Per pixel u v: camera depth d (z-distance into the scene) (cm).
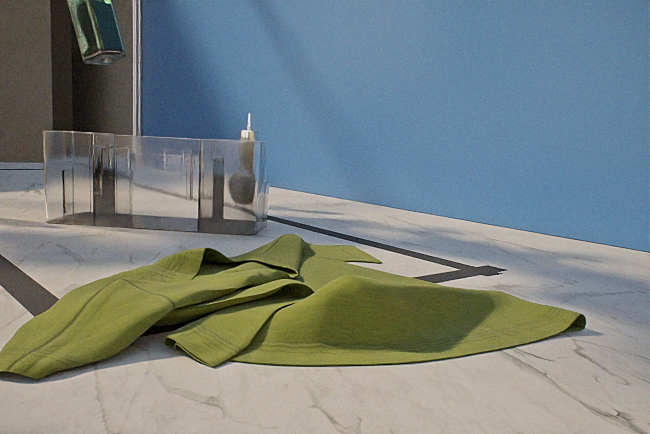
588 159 77.9
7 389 28.2
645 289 53.9
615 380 32.8
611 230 76.1
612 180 75.7
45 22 273.2
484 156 89.9
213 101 150.9
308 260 57.9
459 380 31.6
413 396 29.4
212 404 27.5
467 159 92.3
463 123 92.6
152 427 25.2
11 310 39.7
